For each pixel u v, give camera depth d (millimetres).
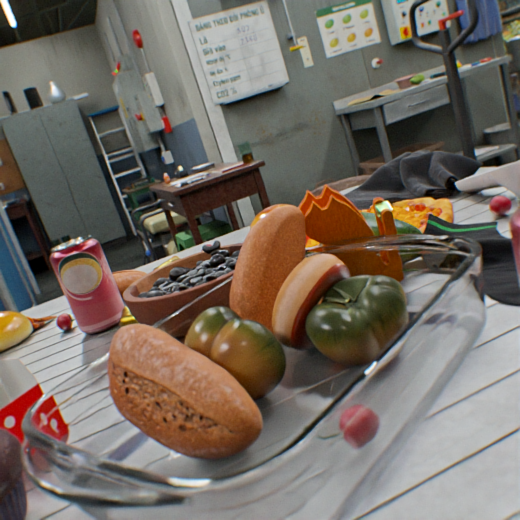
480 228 650
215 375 353
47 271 6534
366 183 984
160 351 368
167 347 371
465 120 2214
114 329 721
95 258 706
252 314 477
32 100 6316
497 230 623
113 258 5995
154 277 681
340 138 4130
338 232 534
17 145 6274
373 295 400
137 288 650
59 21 13566
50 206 6485
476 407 338
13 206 6216
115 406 387
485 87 4467
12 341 787
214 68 3741
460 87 2183
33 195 6408
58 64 6698
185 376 353
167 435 355
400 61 4191
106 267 722
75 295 703
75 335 751
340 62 4038
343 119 4048
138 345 376
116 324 728
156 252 4011
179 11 3627
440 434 324
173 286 602
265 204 2998
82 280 697
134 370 369
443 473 293
